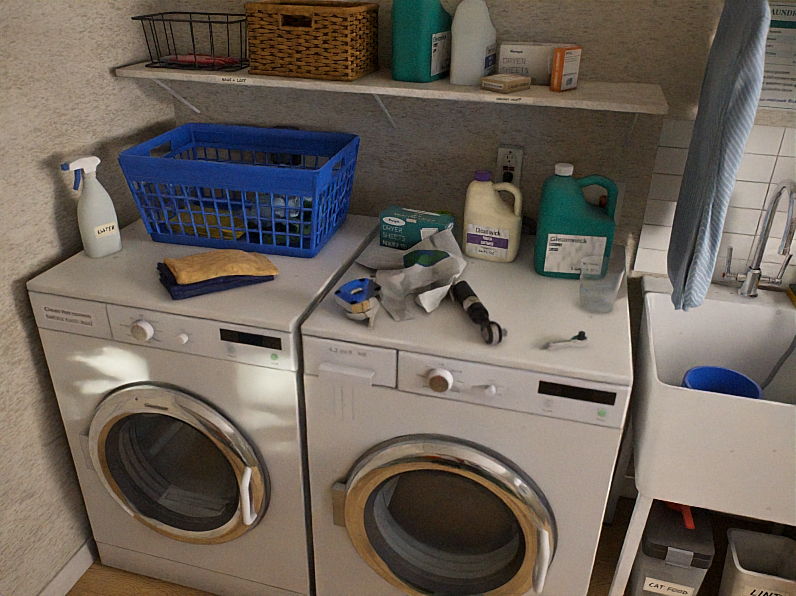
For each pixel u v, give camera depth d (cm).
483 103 190.7
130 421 179.1
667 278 196.8
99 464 176.2
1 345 162.7
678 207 179.3
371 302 142.6
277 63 175.4
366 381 142.5
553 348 136.3
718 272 193.5
